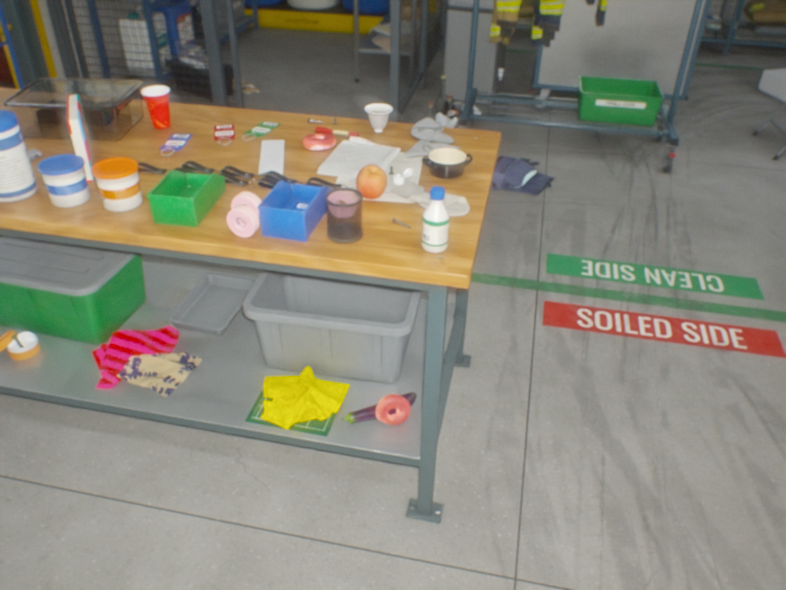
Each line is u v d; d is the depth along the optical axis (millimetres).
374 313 2282
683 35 4125
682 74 3784
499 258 3099
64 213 1625
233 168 1794
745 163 3974
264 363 2134
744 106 4752
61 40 4297
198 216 1577
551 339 2629
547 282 2945
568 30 4248
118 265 2130
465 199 1683
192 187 1734
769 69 4984
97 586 1775
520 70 5342
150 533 1908
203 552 1861
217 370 2105
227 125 2080
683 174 3842
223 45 5817
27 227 1609
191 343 2209
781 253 3163
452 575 1814
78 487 2033
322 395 1962
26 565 1821
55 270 2107
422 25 4671
